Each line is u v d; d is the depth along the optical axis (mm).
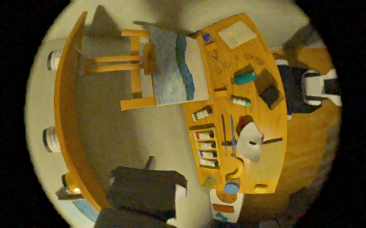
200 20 365
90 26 165
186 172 588
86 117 237
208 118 530
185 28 424
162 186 97
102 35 263
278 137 304
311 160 356
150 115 464
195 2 235
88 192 79
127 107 242
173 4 238
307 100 241
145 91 460
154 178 106
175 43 314
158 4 222
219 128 499
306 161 426
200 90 388
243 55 348
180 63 328
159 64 279
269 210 680
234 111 435
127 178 98
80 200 98
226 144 458
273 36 401
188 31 455
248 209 986
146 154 410
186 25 399
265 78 312
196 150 606
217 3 233
